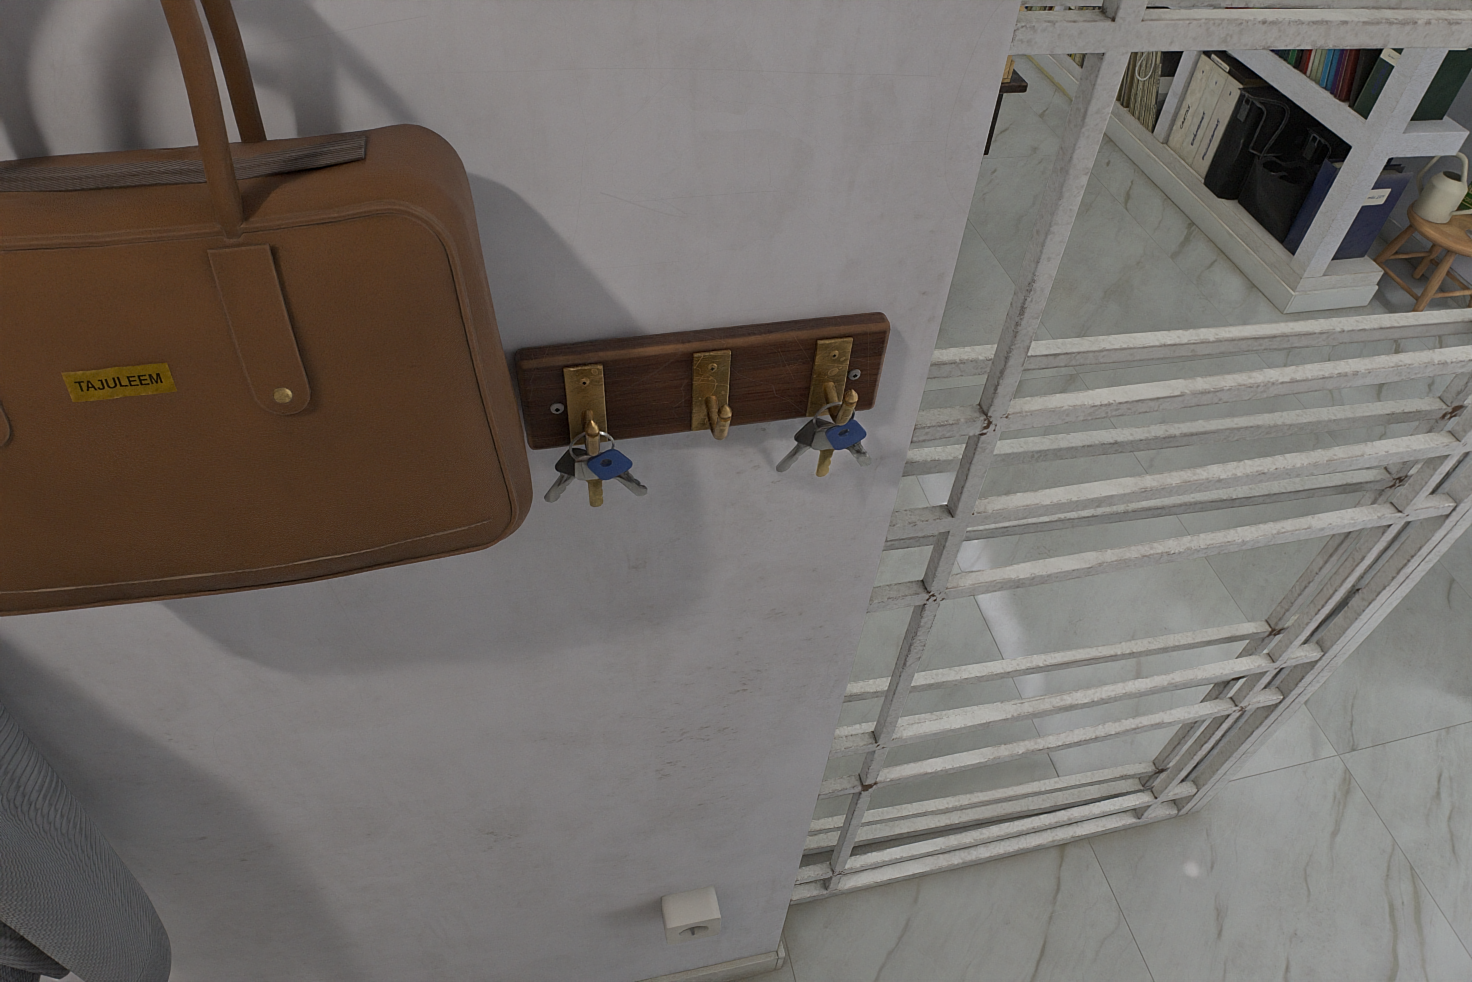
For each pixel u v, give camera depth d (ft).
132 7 1.194
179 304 1.155
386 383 1.310
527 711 2.669
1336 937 5.352
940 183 1.681
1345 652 4.496
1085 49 1.870
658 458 2.037
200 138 1.069
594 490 1.900
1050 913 5.399
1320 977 5.197
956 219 1.747
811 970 5.136
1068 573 3.354
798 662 2.800
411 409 1.350
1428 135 8.272
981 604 6.885
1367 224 9.284
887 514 2.365
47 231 1.101
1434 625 6.938
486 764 2.839
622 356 1.738
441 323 1.290
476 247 1.315
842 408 1.787
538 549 2.168
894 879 5.441
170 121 1.310
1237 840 5.740
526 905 3.740
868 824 5.373
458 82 1.366
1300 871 5.617
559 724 2.760
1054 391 8.541
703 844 3.667
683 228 1.634
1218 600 7.009
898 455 2.207
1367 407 3.420
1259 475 3.169
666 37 1.386
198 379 1.215
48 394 1.176
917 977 5.134
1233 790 5.968
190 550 1.389
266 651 2.221
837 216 1.685
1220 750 5.316
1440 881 5.597
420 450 1.395
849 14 1.420
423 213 1.196
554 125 1.447
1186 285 9.818
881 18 1.435
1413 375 2.947
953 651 6.598
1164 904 5.457
